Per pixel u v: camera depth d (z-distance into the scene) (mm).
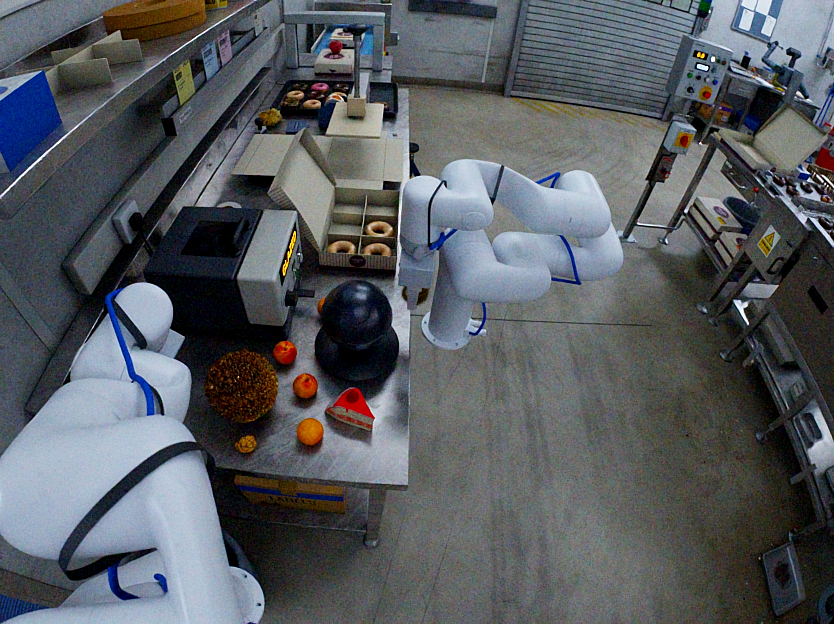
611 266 800
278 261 871
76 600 316
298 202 1106
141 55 630
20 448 196
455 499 1534
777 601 1035
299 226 1056
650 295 2359
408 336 1007
